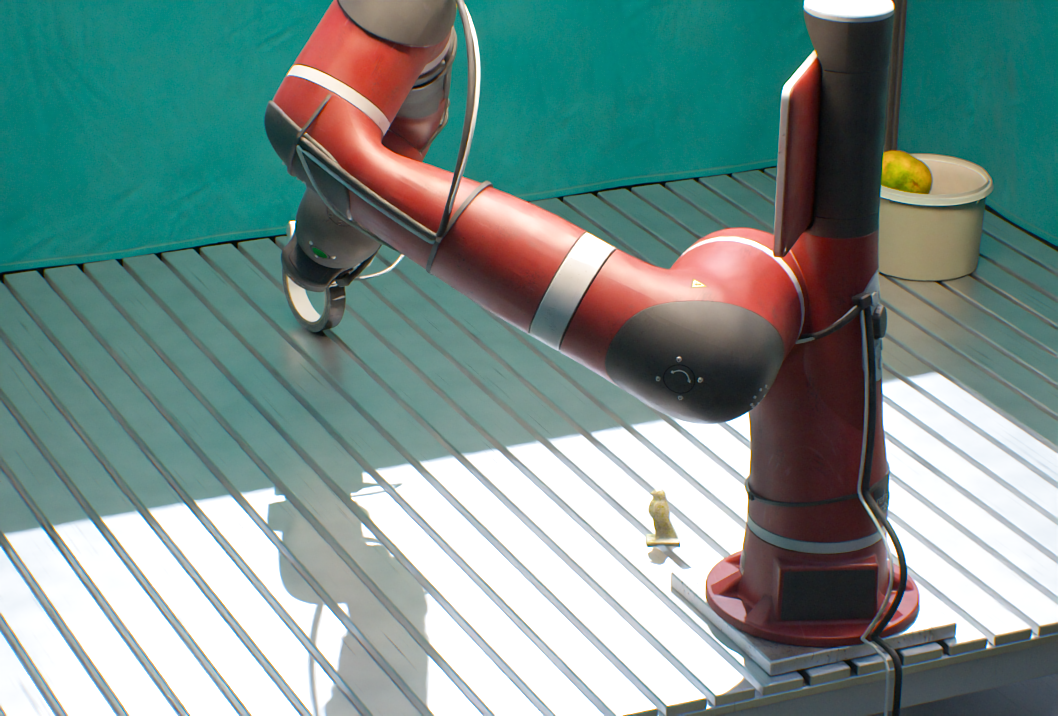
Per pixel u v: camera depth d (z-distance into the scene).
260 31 3.871
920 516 3.245
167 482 3.286
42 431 3.401
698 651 2.958
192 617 3.002
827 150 2.814
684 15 4.125
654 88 4.150
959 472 3.349
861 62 2.779
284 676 2.896
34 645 2.942
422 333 3.698
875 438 2.932
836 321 2.874
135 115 3.836
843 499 2.919
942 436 3.437
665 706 2.859
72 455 3.344
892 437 3.434
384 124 2.797
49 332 3.674
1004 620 3.030
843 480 2.918
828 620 2.959
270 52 3.887
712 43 4.157
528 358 3.621
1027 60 3.996
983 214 3.894
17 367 3.565
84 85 3.792
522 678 2.901
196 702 2.846
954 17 4.149
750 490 2.980
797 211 2.782
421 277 3.856
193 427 3.419
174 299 3.771
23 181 3.811
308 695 2.863
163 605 3.032
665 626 3.004
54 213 3.841
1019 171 4.052
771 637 2.945
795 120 2.729
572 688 2.885
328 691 2.871
